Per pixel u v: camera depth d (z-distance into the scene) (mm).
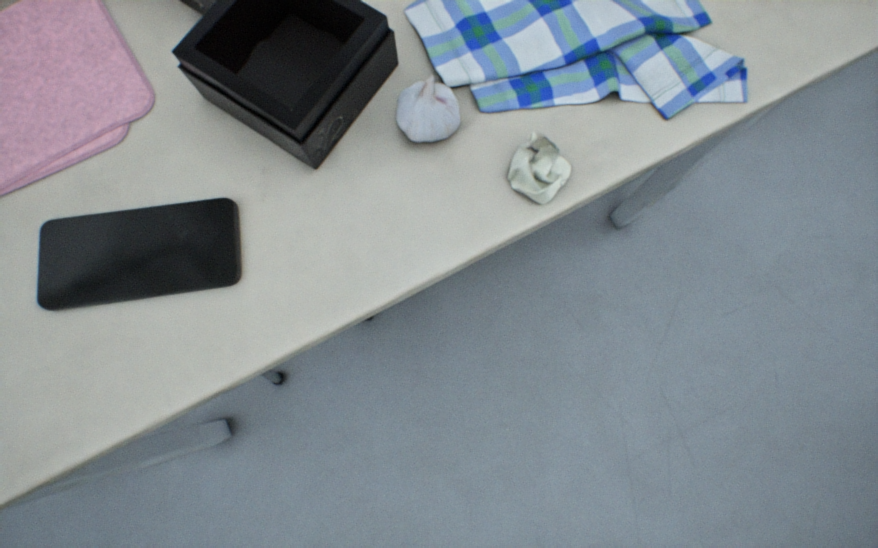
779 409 1067
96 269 377
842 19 448
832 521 1018
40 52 424
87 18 433
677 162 835
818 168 1196
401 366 1077
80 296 373
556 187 393
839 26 446
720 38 442
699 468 1037
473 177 408
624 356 1088
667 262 1138
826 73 437
